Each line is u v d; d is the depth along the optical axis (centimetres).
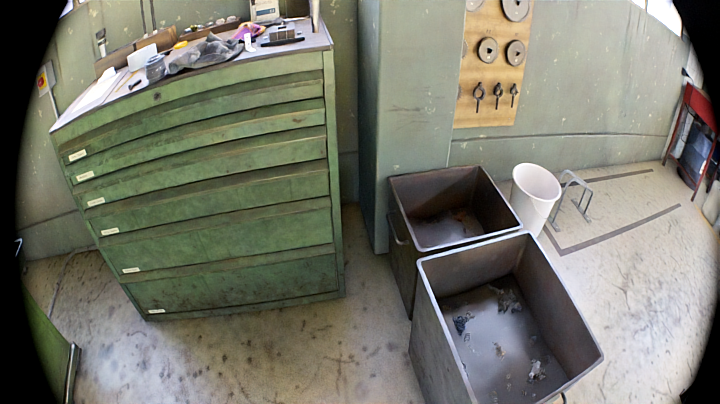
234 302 125.3
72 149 65.0
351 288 140.8
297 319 129.5
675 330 109.4
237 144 85.0
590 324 122.7
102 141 70.5
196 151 83.0
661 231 163.1
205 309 124.4
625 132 195.7
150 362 107.8
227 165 89.1
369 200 146.1
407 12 90.3
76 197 76.3
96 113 64.7
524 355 84.4
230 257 110.3
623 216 173.4
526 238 99.9
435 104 112.8
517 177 162.3
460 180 135.5
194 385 104.8
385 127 114.3
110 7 81.5
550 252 153.8
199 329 122.4
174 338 117.7
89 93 74.2
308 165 95.1
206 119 79.1
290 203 102.5
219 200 95.3
